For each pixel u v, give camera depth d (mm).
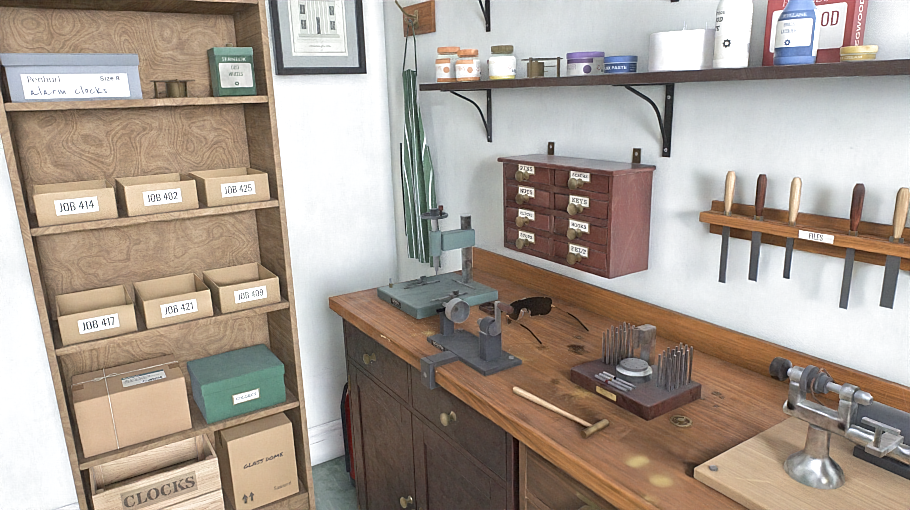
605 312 1627
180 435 1969
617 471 973
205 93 2077
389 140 2511
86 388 1901
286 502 2221
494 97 1898
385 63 2436
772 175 1209
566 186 1506
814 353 1197
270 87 1903
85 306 1978
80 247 1969
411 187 2344
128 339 1830
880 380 1091
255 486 2161
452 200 2194
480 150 2004
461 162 2107
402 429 1633
